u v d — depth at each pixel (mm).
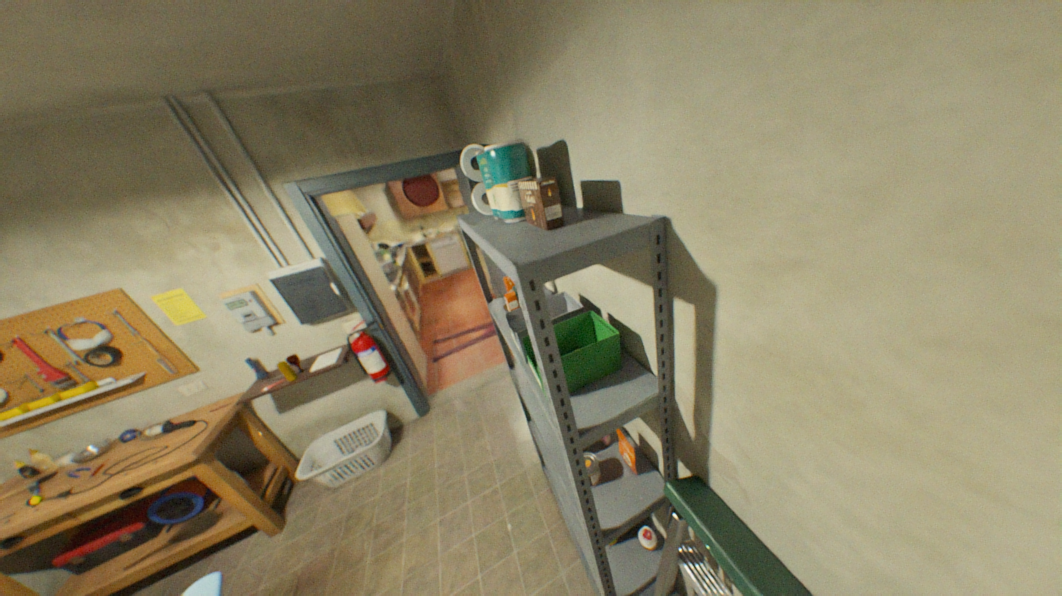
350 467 2196
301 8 1071
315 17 1137
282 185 1788
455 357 3456
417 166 2024
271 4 1019
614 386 738
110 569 1783
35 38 911
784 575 544
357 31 1288
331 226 2003
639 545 1117
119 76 1239
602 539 804
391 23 1283
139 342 1738
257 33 1159
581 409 694
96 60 1101
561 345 861
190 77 1373
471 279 5928
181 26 1030
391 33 1362
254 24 1103
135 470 1581
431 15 1288
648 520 1180
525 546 1630
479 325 4023
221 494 1780
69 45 986
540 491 1871
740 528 614
